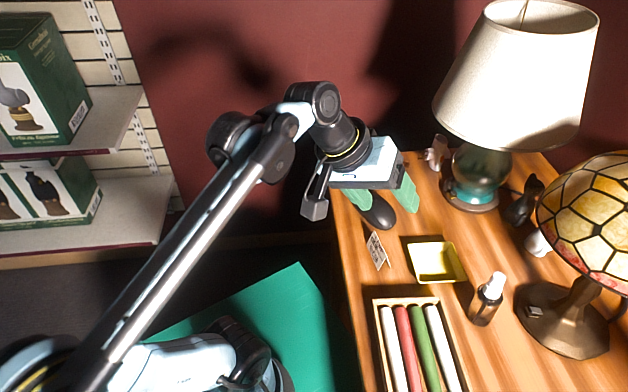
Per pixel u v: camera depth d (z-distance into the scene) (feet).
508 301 2.230
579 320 2.033
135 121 4.097
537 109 1.969
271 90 4.034
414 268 2.316
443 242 2.454
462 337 2.082
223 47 3.695
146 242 3.895
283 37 3.678
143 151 4.358
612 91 2.562
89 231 4.000
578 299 1.947
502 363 1.987
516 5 2.208
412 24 3.705
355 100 4.200
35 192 3.720
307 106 1.309
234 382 1.616
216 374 1.511
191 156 4.516
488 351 2.029
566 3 2.098
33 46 2.809
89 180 4.101
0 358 1.050
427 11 3.638
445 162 3.112
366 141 1.501
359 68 3.955
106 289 5.214
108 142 3.160
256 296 2.768
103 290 5.205
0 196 3.716
